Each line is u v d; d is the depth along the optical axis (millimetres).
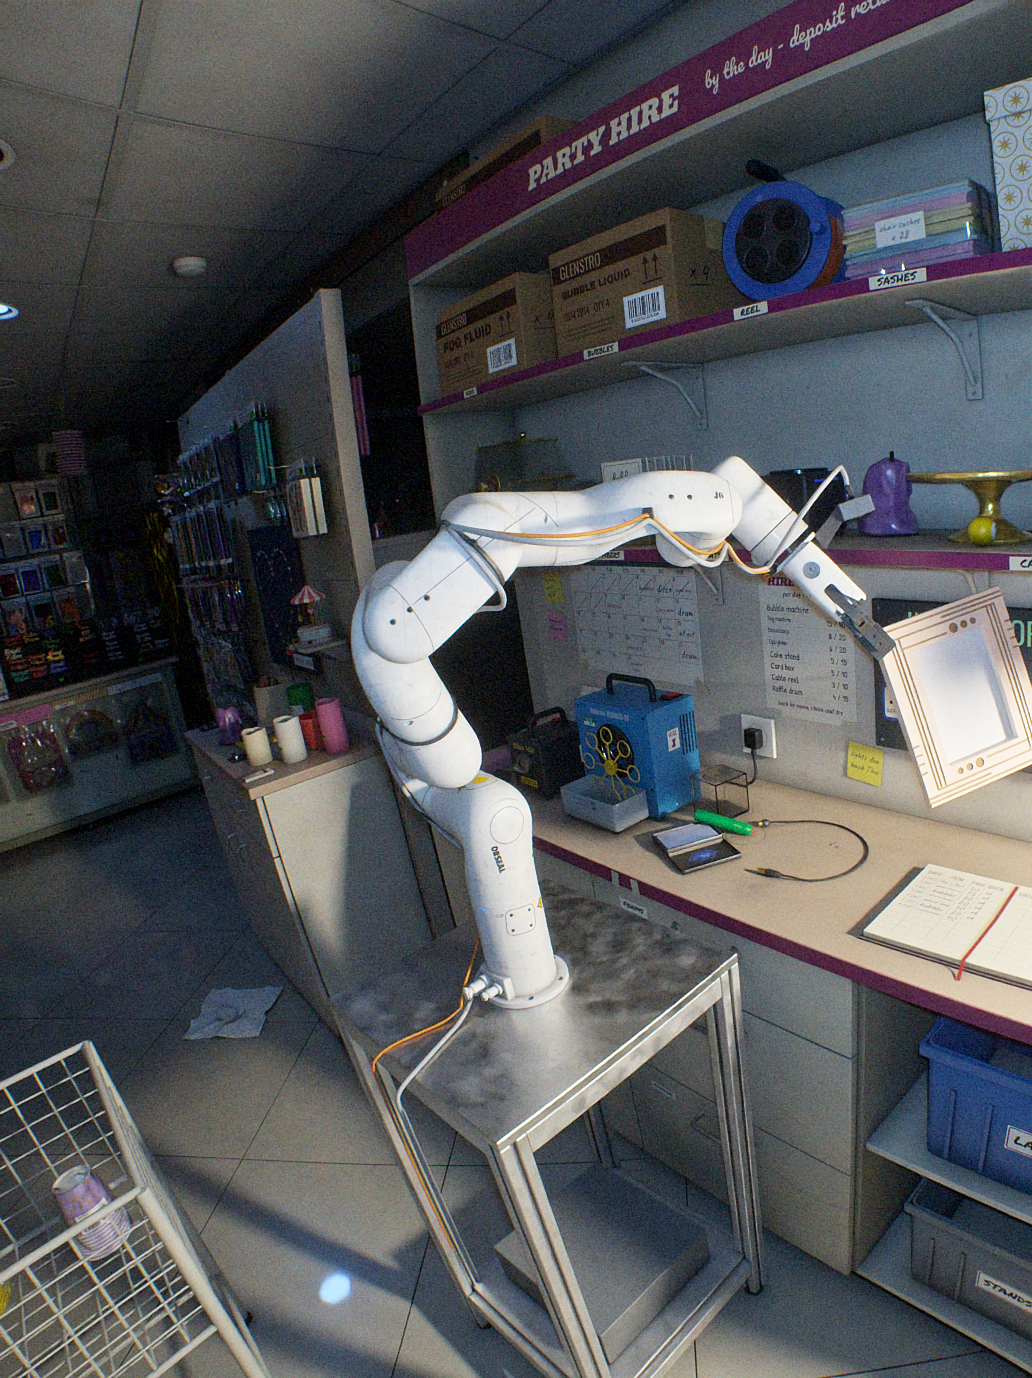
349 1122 1822
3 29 1011
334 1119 1831
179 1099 1871
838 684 1421
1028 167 725
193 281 2242
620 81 1356
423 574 727
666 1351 1099
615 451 1640
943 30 724
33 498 4271
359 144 1580
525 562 835
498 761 1805
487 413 1789
